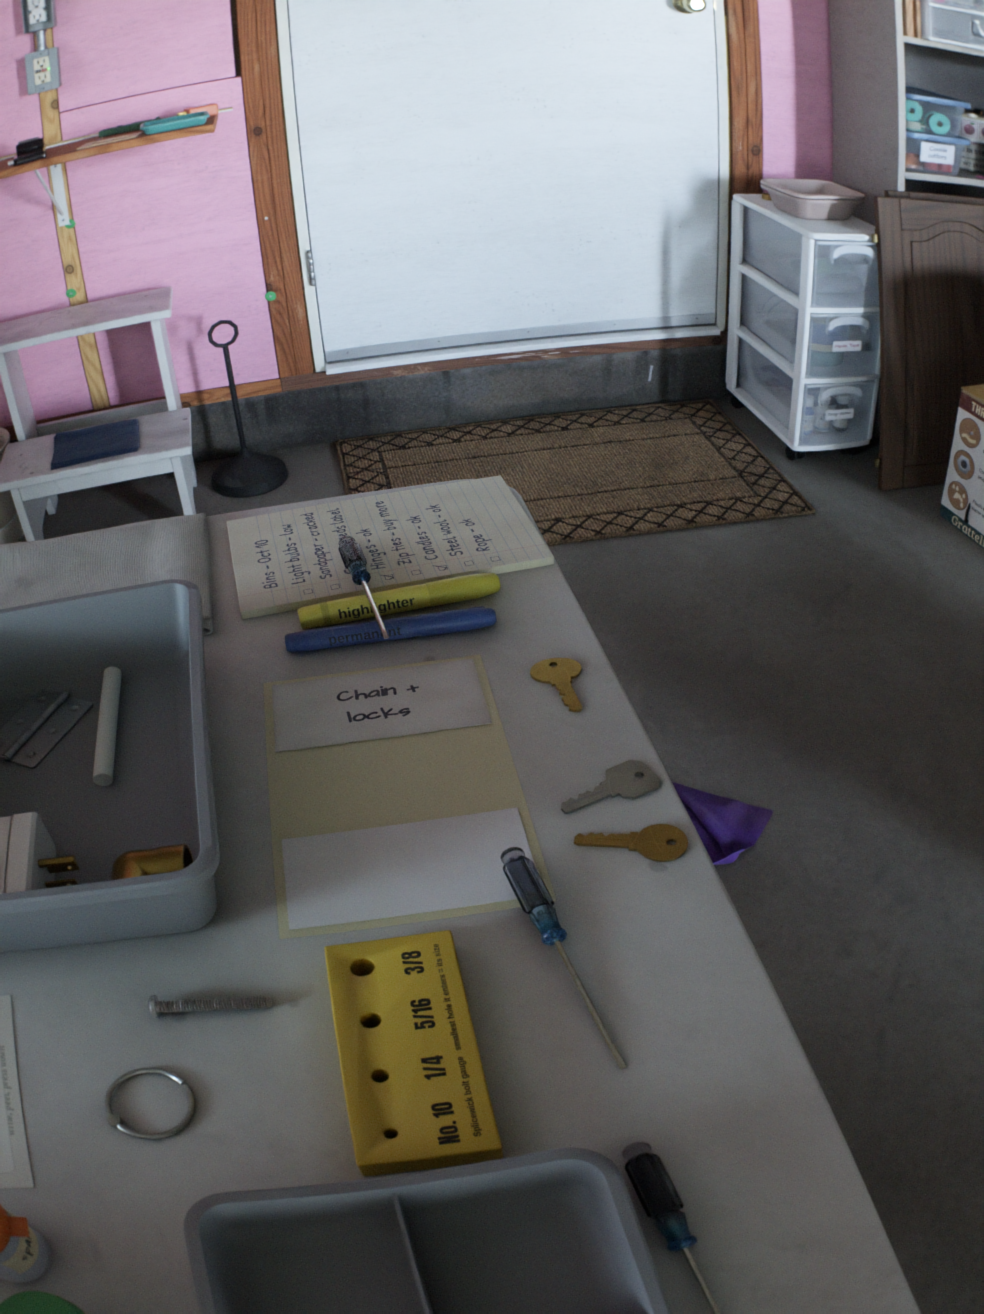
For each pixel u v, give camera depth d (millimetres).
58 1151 371
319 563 721
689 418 2517
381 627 635
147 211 2024
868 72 1898
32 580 726
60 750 581
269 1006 439
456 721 592
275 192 2063
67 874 504
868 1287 303
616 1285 314
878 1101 1071
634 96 2051
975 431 1925
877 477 2264
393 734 586
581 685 615
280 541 747
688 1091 398
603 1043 421
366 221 2153
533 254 2280
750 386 2456
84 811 541
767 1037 416
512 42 1919
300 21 1796
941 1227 901
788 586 1930
